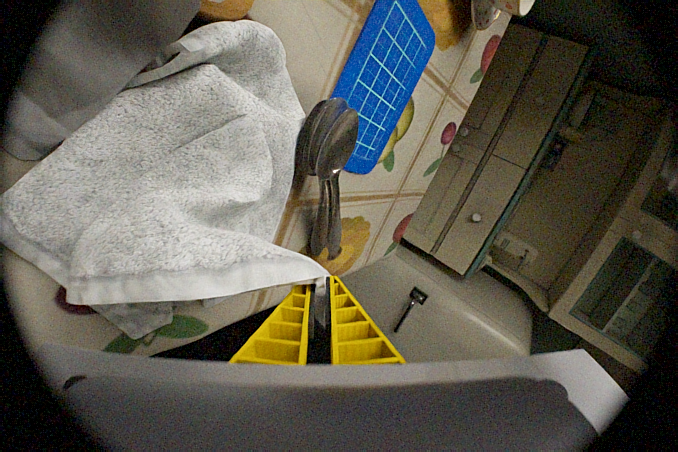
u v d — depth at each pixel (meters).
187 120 0.143
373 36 0.254
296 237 0.327
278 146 0.191
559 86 1.016
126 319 0.200
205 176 0.164
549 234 1.424
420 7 0.282
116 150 0.132
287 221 0.300
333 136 0.229
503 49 1.120
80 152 0.119
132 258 0.112
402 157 0.434
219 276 0.114
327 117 0.216
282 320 0.112
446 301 1.179
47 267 0.142
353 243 0.455
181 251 0.113
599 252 1.083
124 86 0.127
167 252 0.112
